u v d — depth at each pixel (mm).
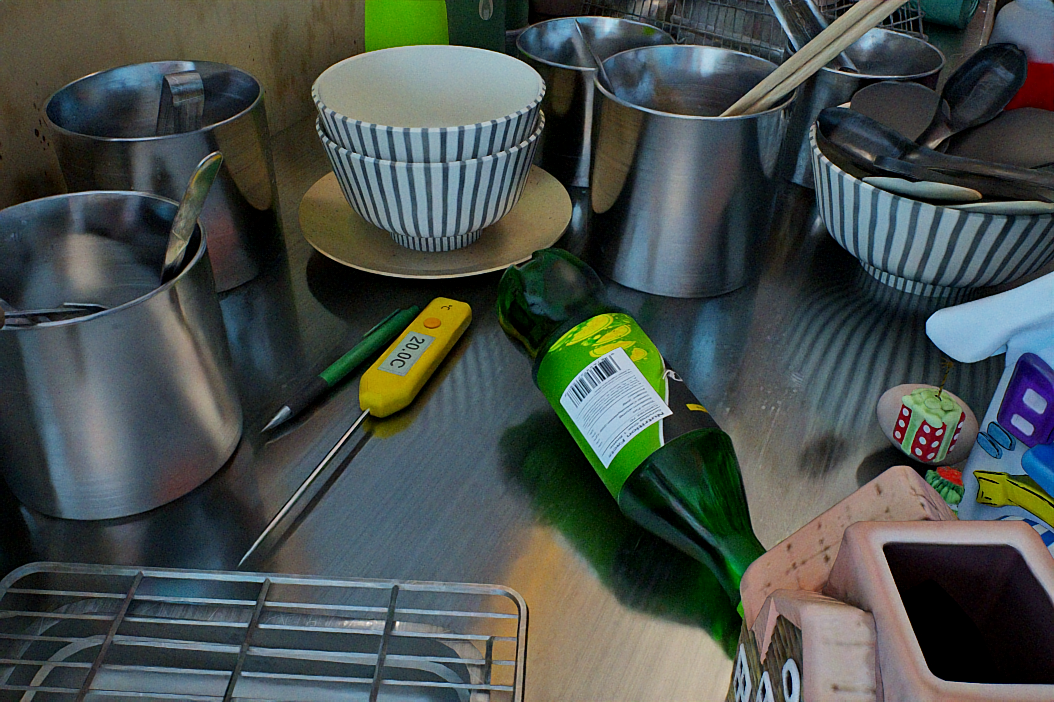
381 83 681
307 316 611
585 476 495
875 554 231
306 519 468
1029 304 307
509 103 674
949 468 384
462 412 536
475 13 946
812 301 634
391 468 498
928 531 237
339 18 902
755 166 584
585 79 709
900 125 673
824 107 727
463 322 588
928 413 361
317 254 674
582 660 405
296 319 608
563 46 815
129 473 451
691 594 434
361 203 621
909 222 571
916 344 596
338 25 904
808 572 266
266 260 649
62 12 624
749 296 638
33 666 371
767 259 678
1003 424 345
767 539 462
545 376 479
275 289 636
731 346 591
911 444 372
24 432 429
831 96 719
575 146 743
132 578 436
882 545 234
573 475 496
